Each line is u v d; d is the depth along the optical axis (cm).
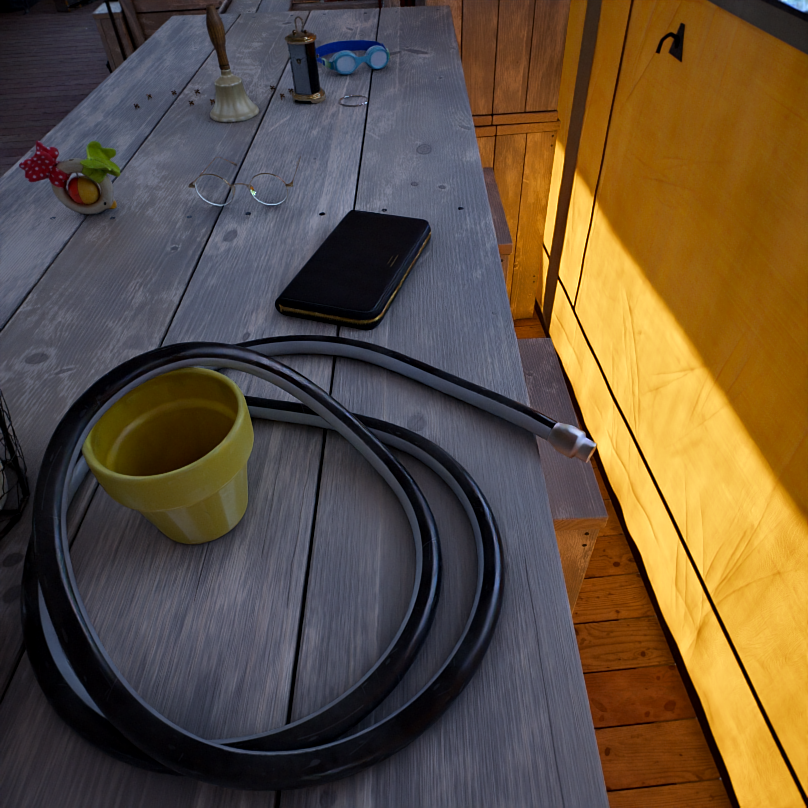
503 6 166.3
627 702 139.1
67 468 36.9
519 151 194.1
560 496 88.6
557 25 170.3
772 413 100.5
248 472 49.1
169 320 64.1
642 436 152.7
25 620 38.9
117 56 379.2
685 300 125.8
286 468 49.2
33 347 61.4
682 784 127.4
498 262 69.6
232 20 150.9
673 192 126.8
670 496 140.3
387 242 69.3
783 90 91.8
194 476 37.4
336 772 32.1
